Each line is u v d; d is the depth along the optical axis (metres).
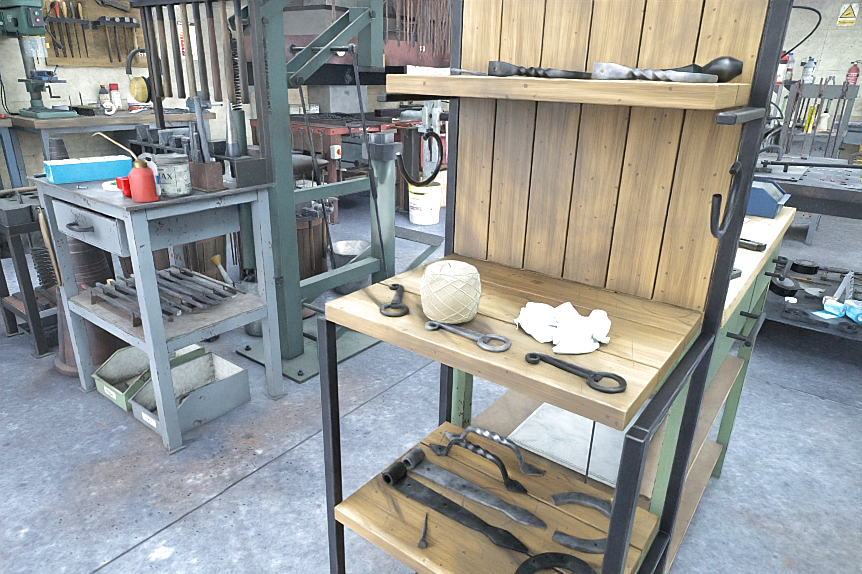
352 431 2.045
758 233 1.279
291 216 2.320
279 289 2.397
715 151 0.768
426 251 2.932
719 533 1.628
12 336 2.685
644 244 0.860
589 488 1.031
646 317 0.816
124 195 1.719
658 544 0.948
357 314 0.801
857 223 5.257
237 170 1.840
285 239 2.323
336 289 3.308
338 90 5.889
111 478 1.782
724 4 0.717
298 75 2.166
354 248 3.411
